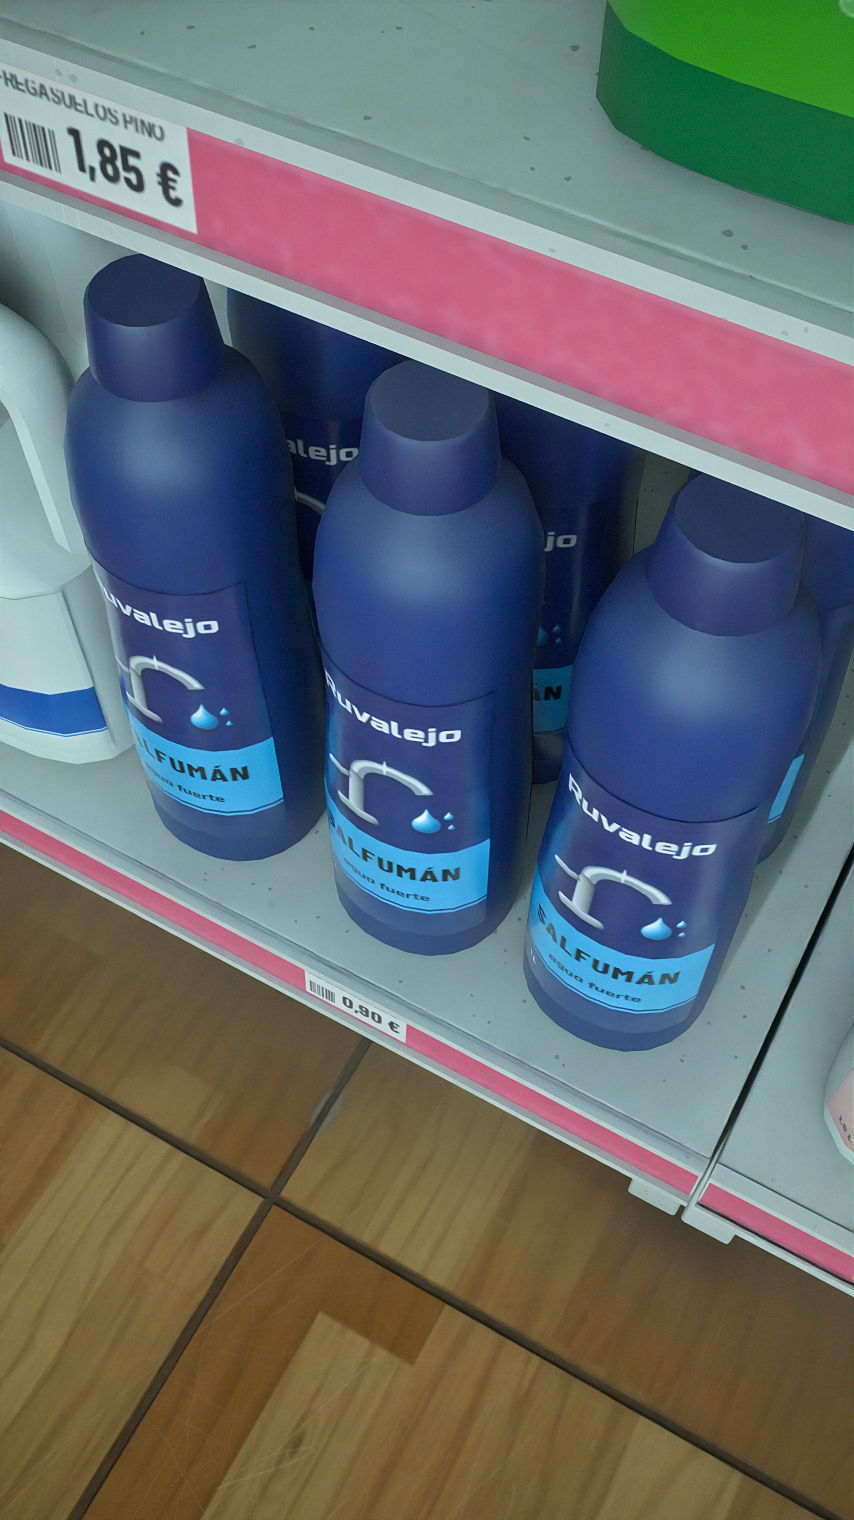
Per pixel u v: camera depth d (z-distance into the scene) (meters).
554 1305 0.767
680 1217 0.792
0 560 0.583
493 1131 0.818
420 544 0.439
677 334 0.273
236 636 0.536
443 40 0.300
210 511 0.479
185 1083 0.832
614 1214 0.793
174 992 0.862
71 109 0.308
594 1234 0.787
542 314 0.285
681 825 0.463
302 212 0.297
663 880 0.496
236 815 0.631
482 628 0.456
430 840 0.555
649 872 0.493
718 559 0.388
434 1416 0.738
